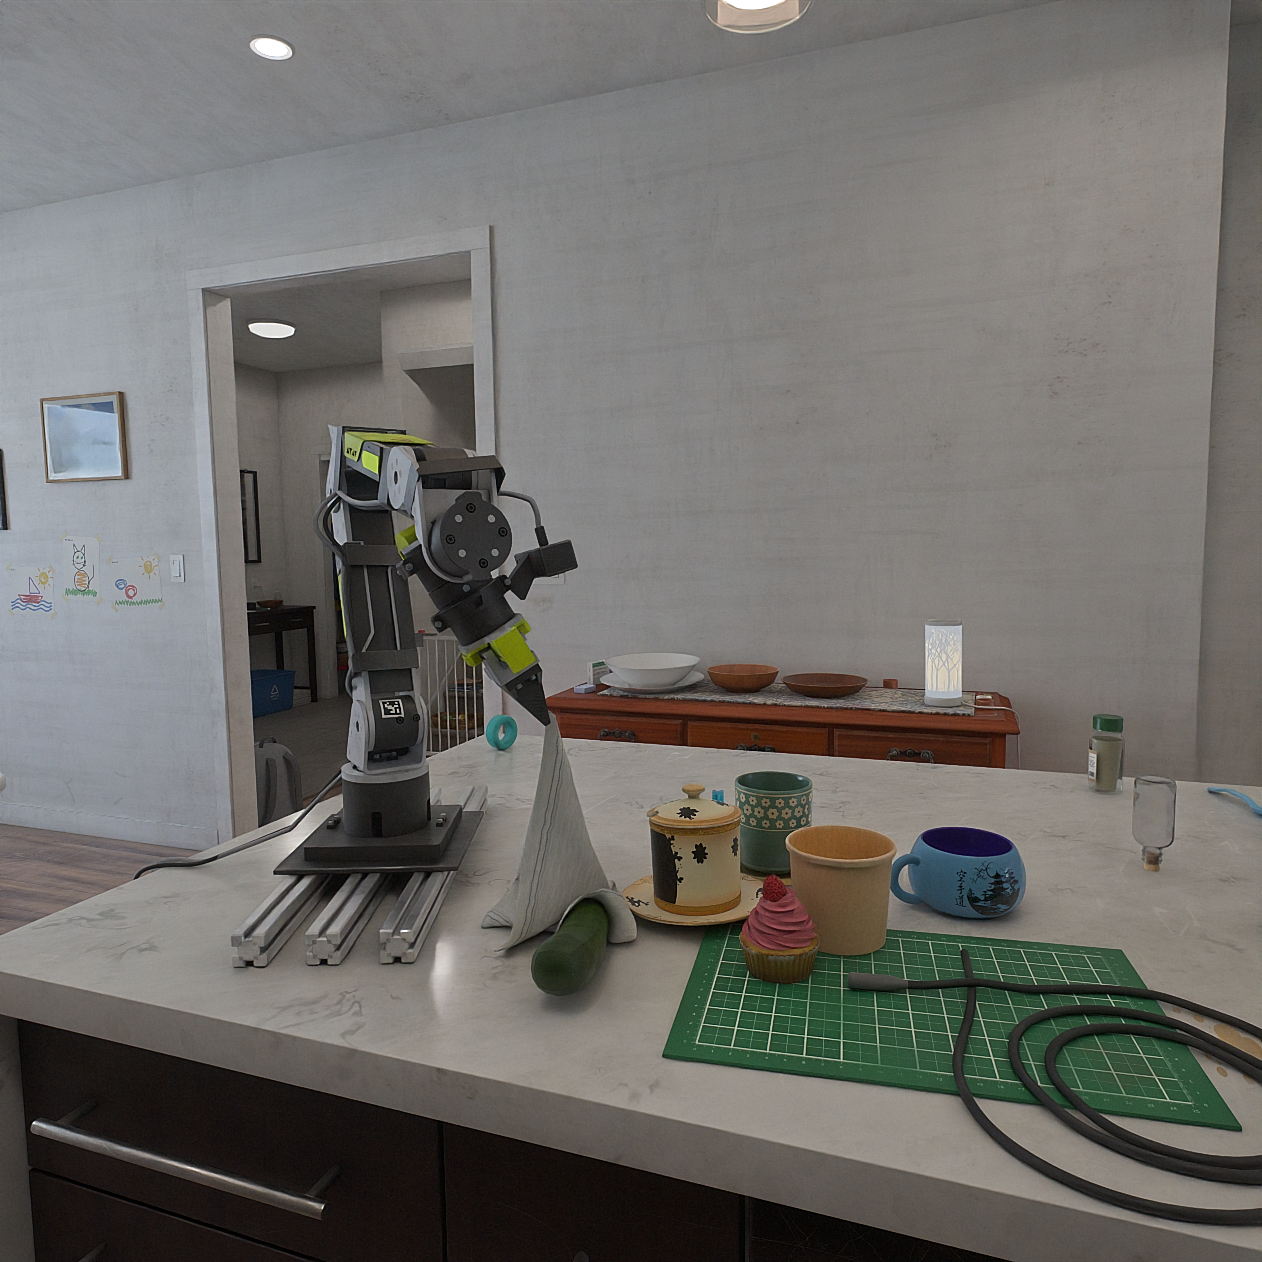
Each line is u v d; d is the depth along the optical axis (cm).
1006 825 111.7
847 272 266.7
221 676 363.1
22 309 384.5
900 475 266.7
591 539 303.0
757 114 271.5
